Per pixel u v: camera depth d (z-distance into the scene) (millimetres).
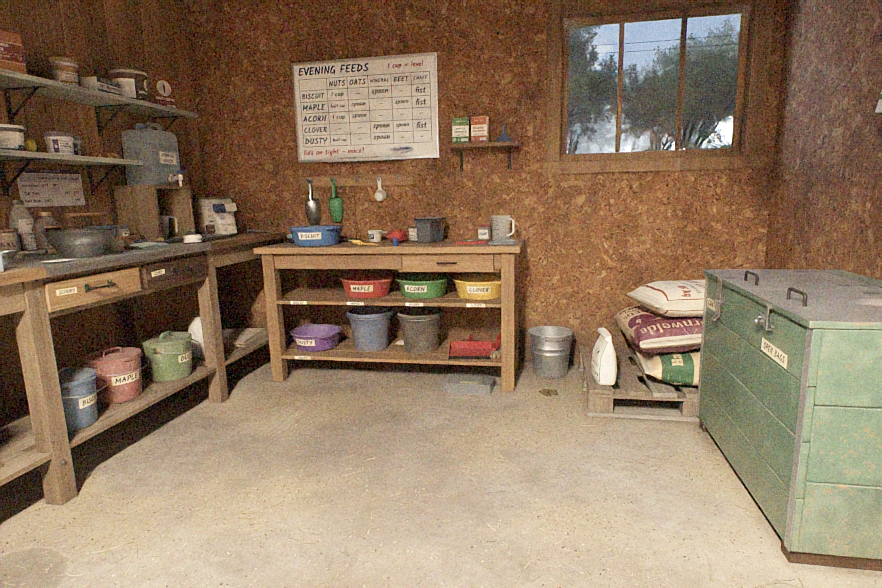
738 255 3106
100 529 1800
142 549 1693
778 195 2914
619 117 3157
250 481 2087
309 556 1640
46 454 1903
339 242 3319
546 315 3391
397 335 3593
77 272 1968
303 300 3131
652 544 1656
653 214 3150
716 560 1578
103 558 1654
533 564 1580
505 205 3300
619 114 3154
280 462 2232
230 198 3413
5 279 1706
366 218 3481
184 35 3435
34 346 1839
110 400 2359
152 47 3159
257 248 3065
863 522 1479
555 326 3335
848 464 1458
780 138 2897
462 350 3201
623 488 1973
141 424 2650
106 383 2337
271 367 3226
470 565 1582
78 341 2683
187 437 2491
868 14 2113
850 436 1443
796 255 2696
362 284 3108
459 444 2354
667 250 3173
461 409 2739
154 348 2584
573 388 2994
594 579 1513
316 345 3246
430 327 3139
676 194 3107
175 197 3100
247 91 3470
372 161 3404
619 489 1967
